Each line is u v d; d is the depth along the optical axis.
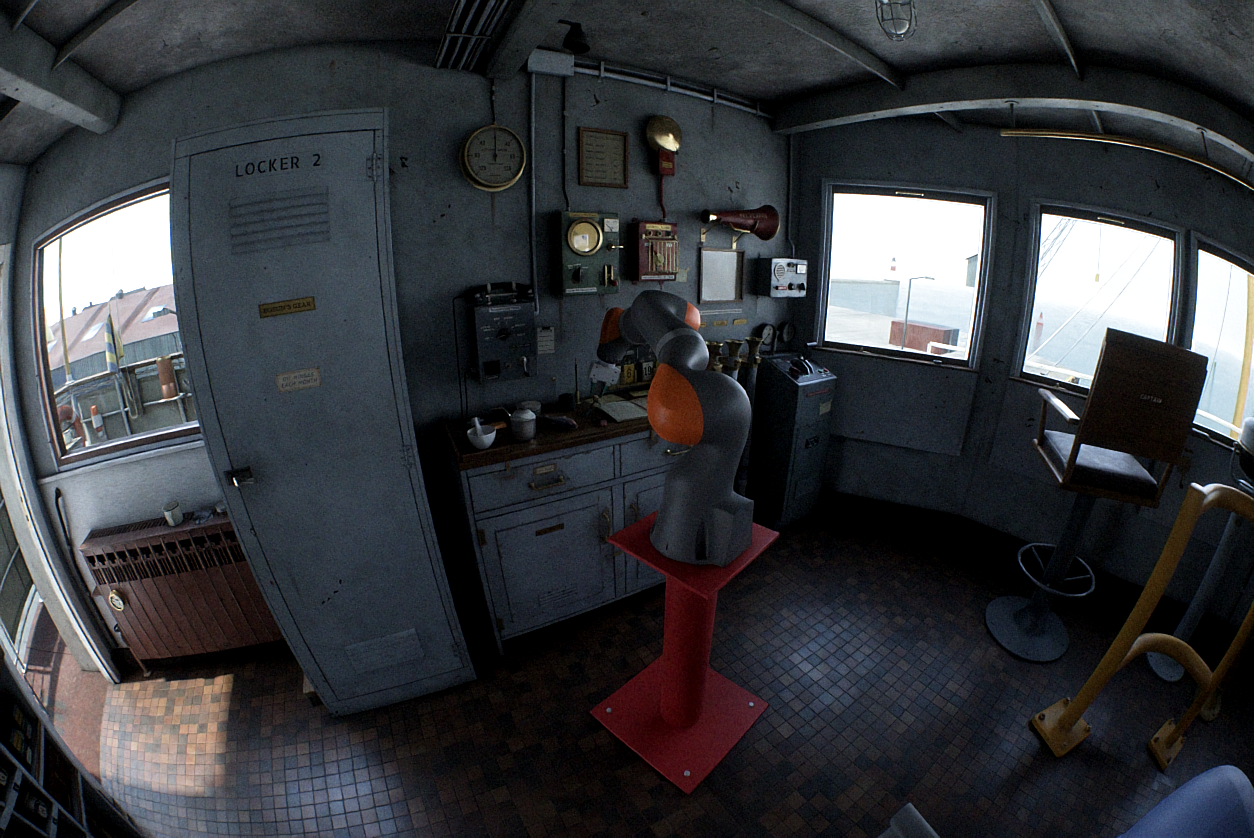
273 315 0.901
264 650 1.457
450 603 1.388
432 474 1.732
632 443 1.689
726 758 1.240
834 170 2.196
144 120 0.724
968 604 1.803
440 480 1.757
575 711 1.427
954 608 1.795
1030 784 0.868
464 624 1.810
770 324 2.408
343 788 0.988
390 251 1.018
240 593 1.263
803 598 1.984
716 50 1.448
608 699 1.472
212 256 0.773
